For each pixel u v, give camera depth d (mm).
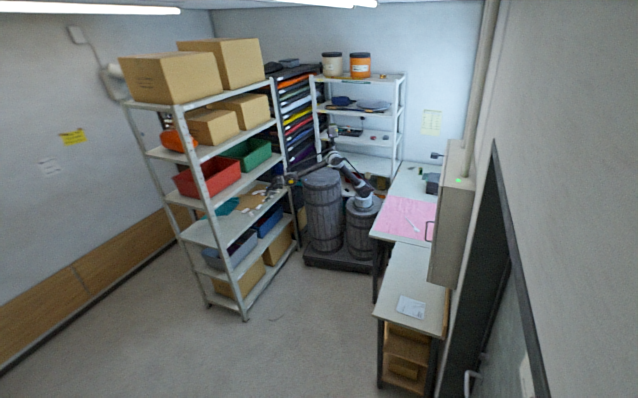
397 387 1938
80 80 2229
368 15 2685
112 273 2633
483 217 892
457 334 1176
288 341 2228
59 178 2188
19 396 1922
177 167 3121
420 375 1865
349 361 2090
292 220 3080
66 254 2293
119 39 2443
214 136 1873
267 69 2508
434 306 1582
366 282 2721
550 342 268
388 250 2929
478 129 1343
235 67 1928
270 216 2881
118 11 1759
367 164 3143
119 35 2439
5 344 2021
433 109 2871
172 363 2096
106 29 2345
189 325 2358
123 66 1578
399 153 3173
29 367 2085
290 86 2534
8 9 1430
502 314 961
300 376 2006
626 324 170
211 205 1846
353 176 2407
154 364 2091
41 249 2144
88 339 2265
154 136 2843
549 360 264
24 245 2053
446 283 1328
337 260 2772
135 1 1818
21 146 1971
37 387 1969
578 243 241
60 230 2236
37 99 2015
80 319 2420
